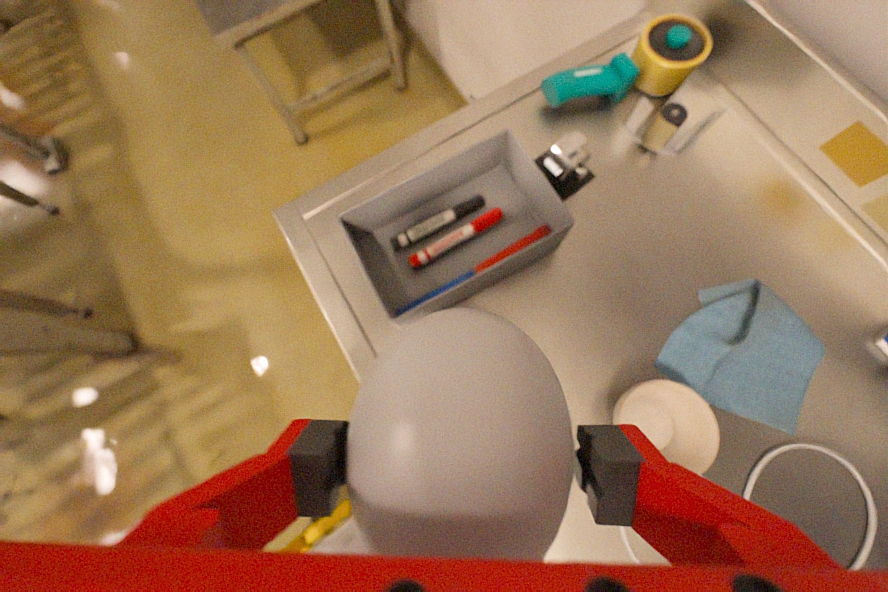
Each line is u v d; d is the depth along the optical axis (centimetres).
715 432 35.2
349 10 163.0
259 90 154.6
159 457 119.3
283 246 135.7
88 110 157.3
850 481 37.7
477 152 42.9
